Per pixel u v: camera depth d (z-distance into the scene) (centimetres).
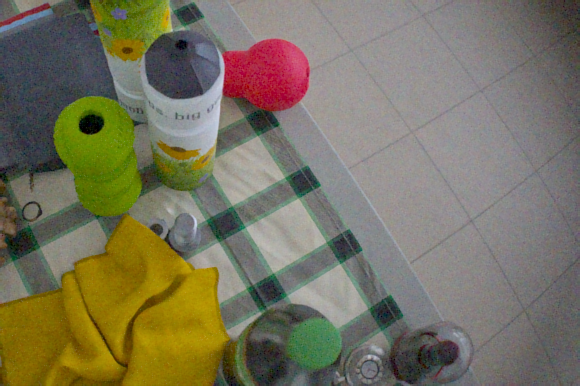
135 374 51.9
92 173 47.2
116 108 46.5
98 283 56.7
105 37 48.7
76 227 59.8
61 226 59.8
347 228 59.3
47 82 62.3
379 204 152.1
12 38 63.5
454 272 144.8
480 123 160.4
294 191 60.8
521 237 147.6
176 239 55.9
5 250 59.0
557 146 157.5
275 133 63.2
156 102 44.3
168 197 60.8
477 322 139.7
